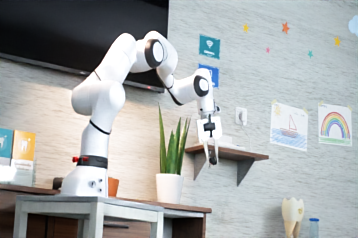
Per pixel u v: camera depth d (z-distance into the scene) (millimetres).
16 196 2415
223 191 3585
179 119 3484
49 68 3074
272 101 3828
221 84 3651
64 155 3125
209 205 3528
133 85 3291
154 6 3402
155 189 3365
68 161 3133
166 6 3440
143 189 3329
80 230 2669
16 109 3026
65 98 3158
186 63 3543
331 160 4029
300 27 4006
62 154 3121
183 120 3496
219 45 3670
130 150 3312
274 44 3883
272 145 3797
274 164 3791
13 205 2605
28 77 3071
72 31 3146
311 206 3906
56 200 2278
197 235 3120
